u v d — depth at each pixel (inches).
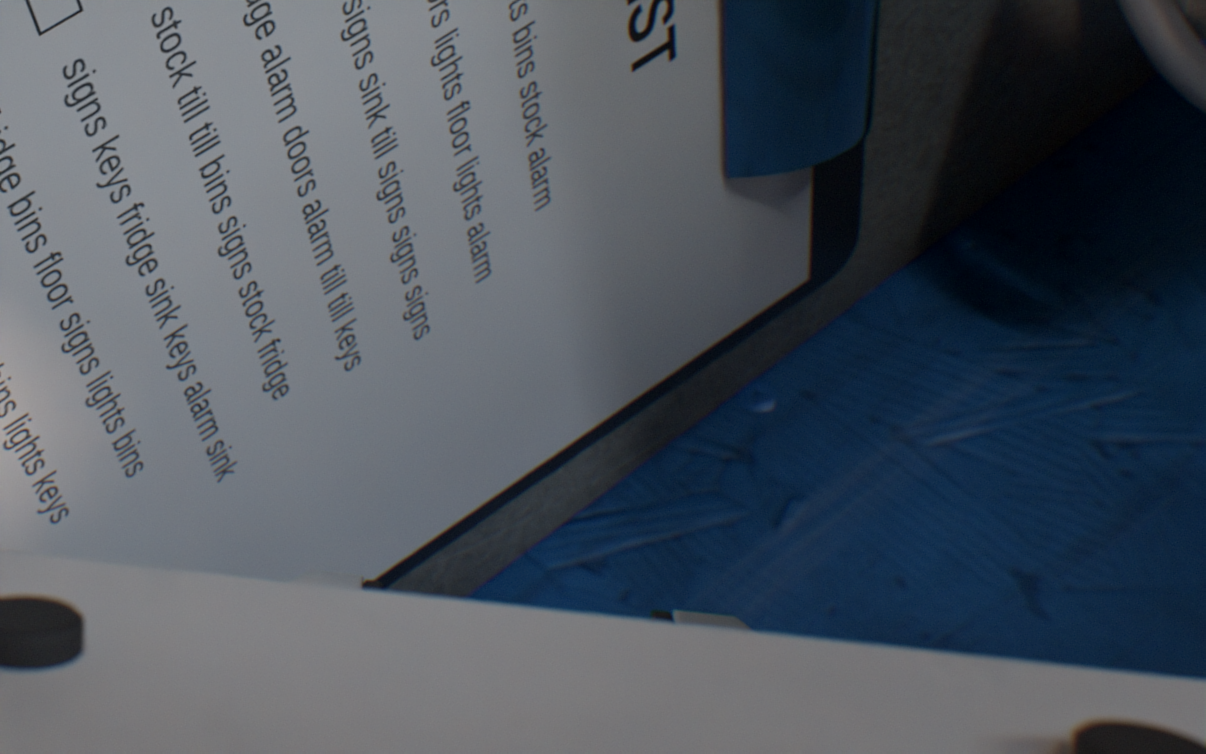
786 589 15.13
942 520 15.12
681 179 13.65
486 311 13.26
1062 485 15.00
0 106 9.73
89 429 11.62
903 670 3.44
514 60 11.81
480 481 14.56
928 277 16.75
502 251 12.94
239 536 13.19
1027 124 16.51
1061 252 16.49
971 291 16.51
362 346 12.69
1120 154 17.00
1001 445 15.41
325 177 11.46
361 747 2.99
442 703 3.20
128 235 10.81
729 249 14.59
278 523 13.36
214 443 12.41
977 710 3.25
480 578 15.84
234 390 12.19
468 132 11.98
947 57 15.09
